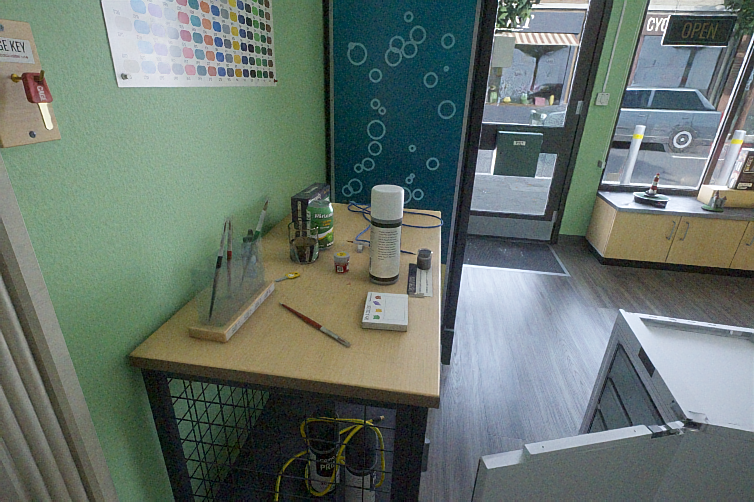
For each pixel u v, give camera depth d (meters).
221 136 0.842
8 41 0.402
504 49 3.086
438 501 1.369
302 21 1.252
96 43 0.519
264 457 0.967
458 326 2.342
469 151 1.553
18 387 0.439
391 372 0.594
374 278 0.840
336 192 1.699
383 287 0.832
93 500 0.564
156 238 0.669
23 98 0.422
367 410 1.114
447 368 1.999
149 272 0.660
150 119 0.629
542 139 3.284
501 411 1.751
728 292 2.850
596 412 1.401
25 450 0.454
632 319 1.244
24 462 0.455
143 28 0.595
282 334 0.671
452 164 1.580
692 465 0.925
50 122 0.429
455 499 1.377
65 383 0.488
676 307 2.630
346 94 1.535
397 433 0.609
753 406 0.965
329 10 1.429
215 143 0.821
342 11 1.426
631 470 0.890
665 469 0.918
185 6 0.685
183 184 0.728
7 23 0.400
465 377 1.943
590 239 3.404
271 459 0.963
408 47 1.440
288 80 1.182
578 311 2.542
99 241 0.553
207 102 0.780
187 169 0.736
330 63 1.498
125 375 0.627
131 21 0.571
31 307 0.439
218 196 0.852
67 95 0.485
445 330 1.892
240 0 0.864
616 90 3.045
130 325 0.627
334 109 1.564
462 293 2.705
